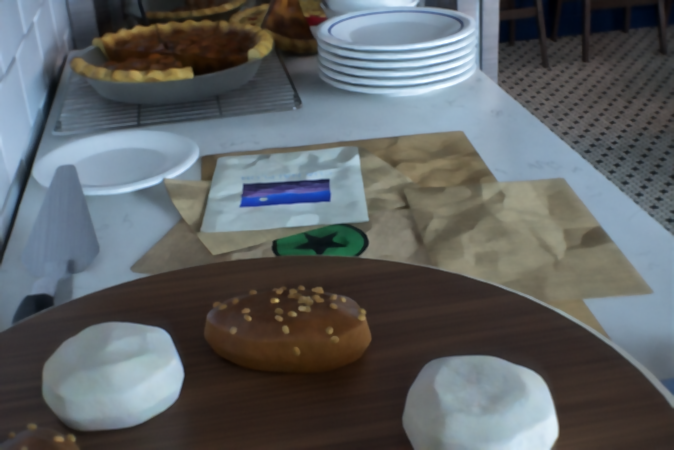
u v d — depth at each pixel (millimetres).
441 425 280
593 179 775
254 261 422
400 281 398
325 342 334
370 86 1009
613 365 334
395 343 355
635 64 4052
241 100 972
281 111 942
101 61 1084
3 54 835
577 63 4113
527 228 693
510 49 4378
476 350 347
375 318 372
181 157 834
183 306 389
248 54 1004
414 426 288
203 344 362
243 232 713
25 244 724
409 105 974
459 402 285
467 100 978
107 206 782
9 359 360
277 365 339
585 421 306
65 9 1323
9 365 356
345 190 773
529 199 742
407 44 944
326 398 326
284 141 898
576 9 4488
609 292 605
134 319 382
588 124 3413
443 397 287
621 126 3375
